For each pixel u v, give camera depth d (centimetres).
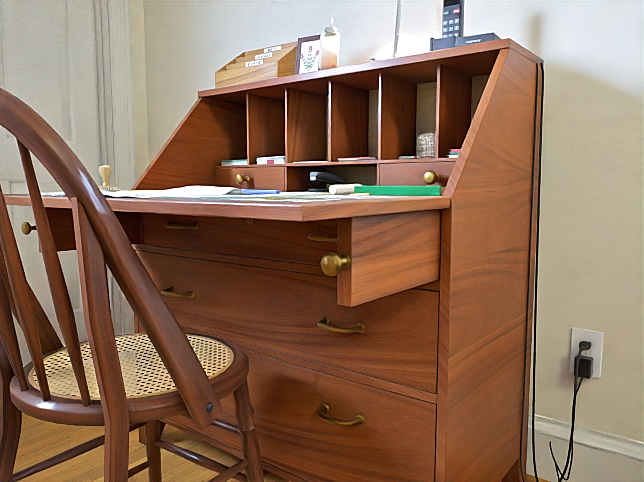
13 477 96.3
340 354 108.6
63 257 216.9
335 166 156.7
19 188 202.3
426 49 148.3
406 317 98.1
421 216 86.6
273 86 149.8
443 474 95.9
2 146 196.0
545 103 129.9
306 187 161.2
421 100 145.9
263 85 150.4
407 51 152.0
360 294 73.8
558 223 130.4
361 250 73.3
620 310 123.5
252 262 122.5
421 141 137.0
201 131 168.5
